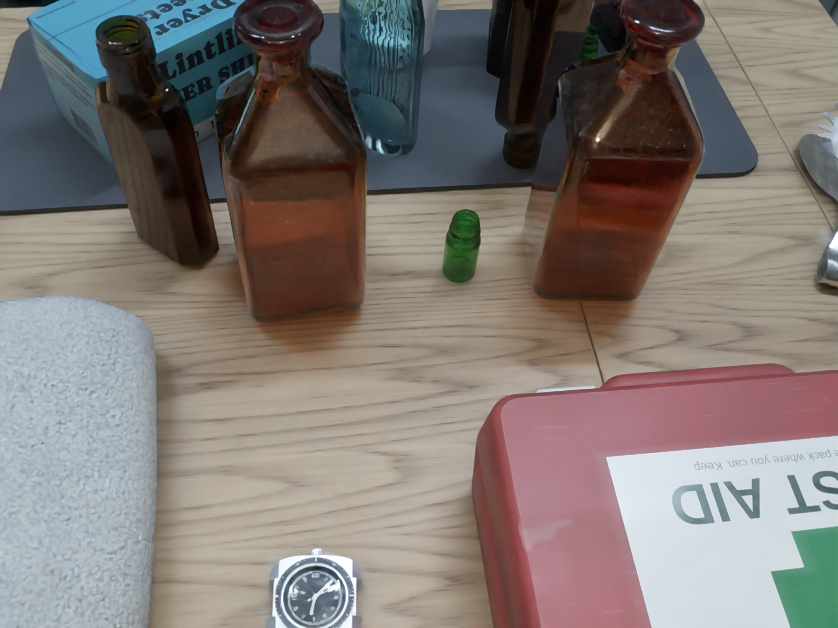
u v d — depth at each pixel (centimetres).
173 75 51.2
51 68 52.2
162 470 42.3
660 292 51.4
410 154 57.2
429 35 61.6
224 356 46.8
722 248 54.0
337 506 41.7
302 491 42.1
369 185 55.1
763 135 61.4
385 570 39.8
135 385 40.9
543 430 35.4
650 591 31.3
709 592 31.4
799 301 51.7
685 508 33.5
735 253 53.8
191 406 44.7
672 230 54.8
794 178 58.7
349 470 43.0
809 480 34.6
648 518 33.2
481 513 38.8
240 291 49.7
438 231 53.5
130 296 49.0
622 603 31.0
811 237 55.2
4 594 31.9
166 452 43.0
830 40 69.8
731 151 59.4
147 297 49.0
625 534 32.7
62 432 37.4
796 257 54.0
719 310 50.8
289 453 43.3
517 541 32.5
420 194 55.5
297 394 45.5
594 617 30.7
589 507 33.4
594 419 35.9
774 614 31.0
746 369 44.0
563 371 47.4
